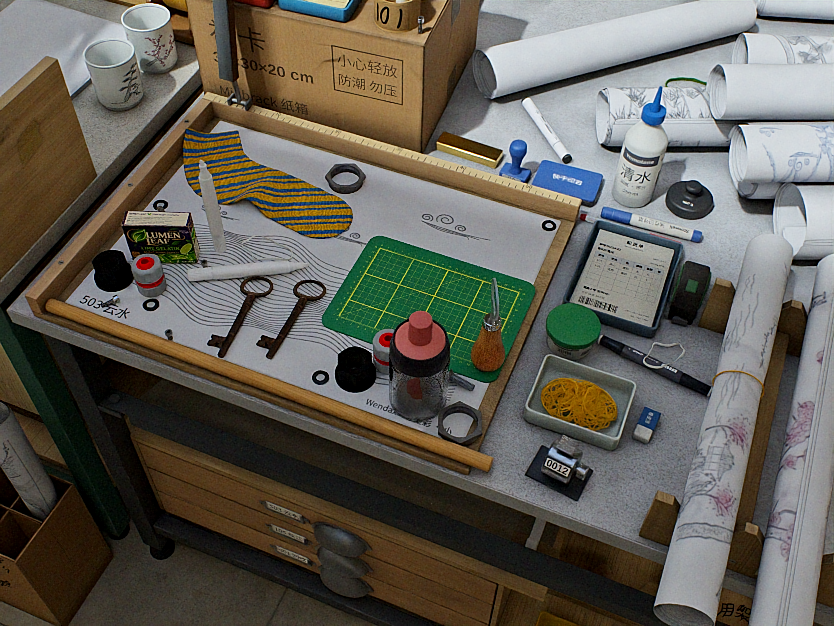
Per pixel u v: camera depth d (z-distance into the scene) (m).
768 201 1.360
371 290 1.222
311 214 1.309
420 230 1.297
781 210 1.317
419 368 1.015
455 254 1.269
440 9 1.307
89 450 1.600
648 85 1.529
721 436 0.985
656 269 1.259
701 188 1.321
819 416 1.001
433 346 1.018
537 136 1.445
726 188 1.376
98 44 1.413
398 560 1.442
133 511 1.663
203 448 1.354
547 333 1.159
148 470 1.584
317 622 1.731
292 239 1.282
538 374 1.125
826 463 0.969
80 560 1.687
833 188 1.242
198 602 1.752
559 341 1.143
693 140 1.389
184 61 1.520
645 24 1.521
